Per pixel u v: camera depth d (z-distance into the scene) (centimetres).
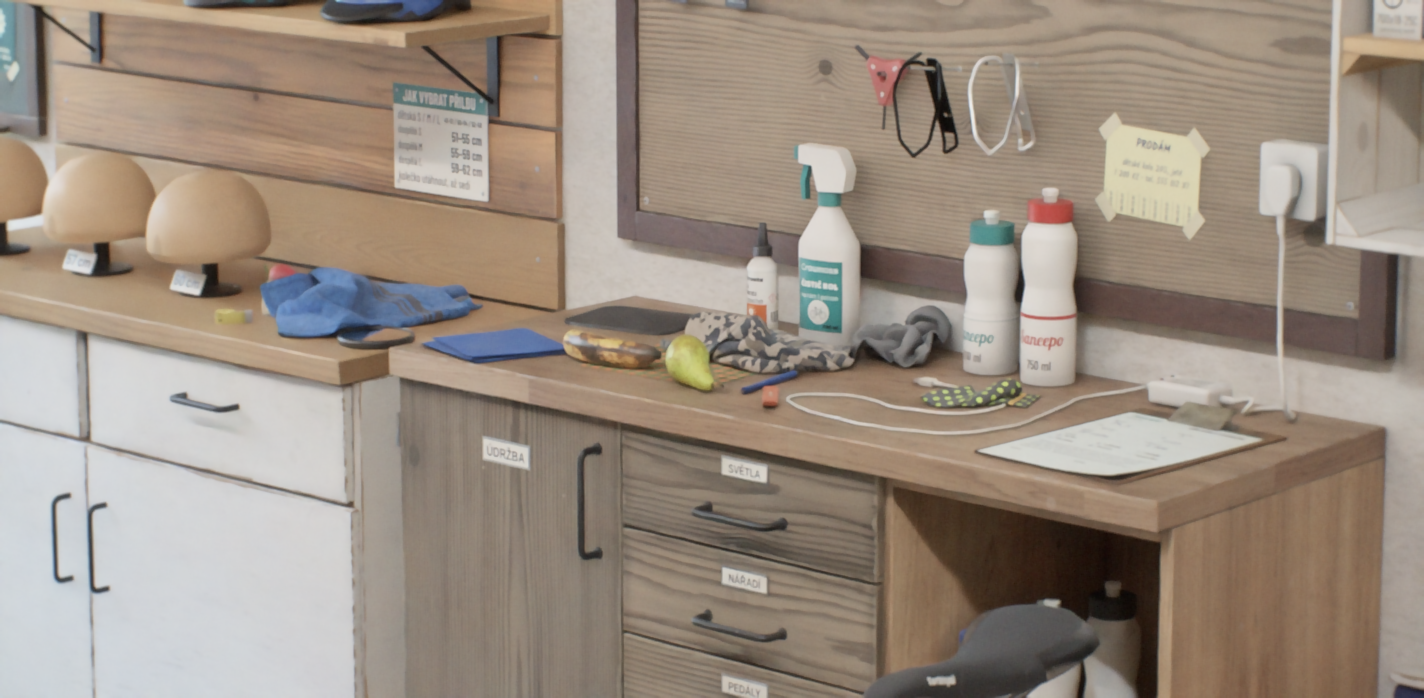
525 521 481.4
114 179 565.5
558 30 532.0
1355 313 443.5
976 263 472.0
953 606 451.3
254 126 580.8
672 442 460.9
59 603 561.3
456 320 533.6
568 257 538.6
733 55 507.7
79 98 610.7
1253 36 448.3
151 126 598.6
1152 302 463.1
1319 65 442.3
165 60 593.8
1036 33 471.1
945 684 326.7
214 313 539.2
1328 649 440.4
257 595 528.1
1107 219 466.9
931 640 448.6
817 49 497.0
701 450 457.6
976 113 479.6
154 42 595.1
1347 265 443.4
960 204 483.4
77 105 611.4
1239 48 450.0
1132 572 473.6
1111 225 466.9
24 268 575.9
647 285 528.2
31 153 588.3
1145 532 414.0
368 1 518.7
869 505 439.6
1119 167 464.6
